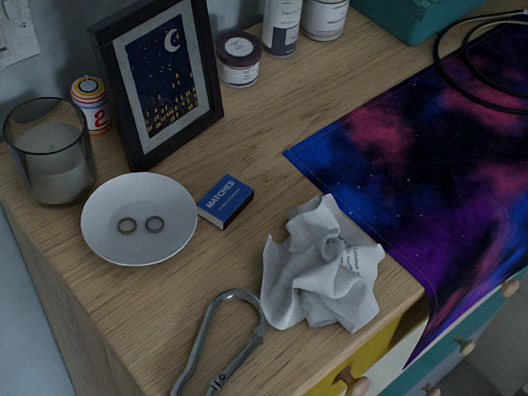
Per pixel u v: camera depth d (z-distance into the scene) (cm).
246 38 83.1
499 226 72.8
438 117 82.8
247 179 74.8
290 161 76.7
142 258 65.9
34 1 69.1
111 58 63.5
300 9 83.5
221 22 90.1
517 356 149.8
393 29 91.6
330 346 62.8
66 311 83.8
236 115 80.9
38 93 77.1
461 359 154.6
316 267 64.6
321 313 63.9
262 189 74.0
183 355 61.2
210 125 78.8
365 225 71.7
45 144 68.8
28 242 80.6
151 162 73.8
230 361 60.0
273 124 80.4
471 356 163.6
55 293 83.9
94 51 63.1
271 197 73.4
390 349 84.1
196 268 67.1
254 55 81.0
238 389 59.6
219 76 83.9
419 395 144.6
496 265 77.7
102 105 74.4
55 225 69.2
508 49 91.8
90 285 65.1
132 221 69.5
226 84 83.7
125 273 66.2
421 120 82.3
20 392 119.4
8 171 73.1
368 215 72.5
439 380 152.5
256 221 71.2
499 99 85.5
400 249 69.9
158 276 66.2
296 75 86.2
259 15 94.5
